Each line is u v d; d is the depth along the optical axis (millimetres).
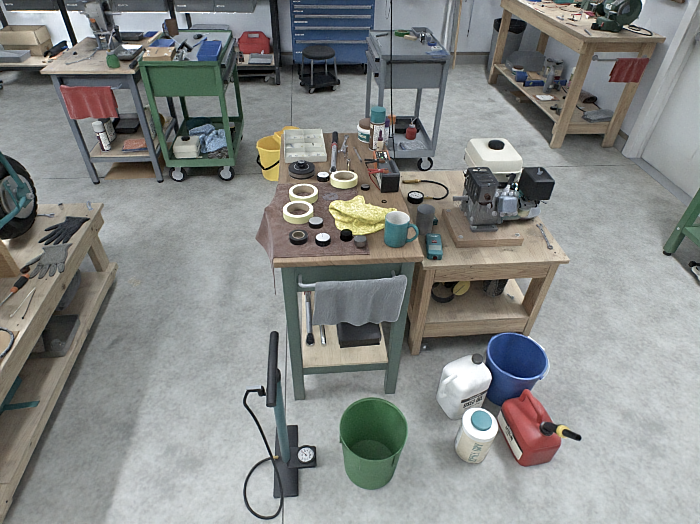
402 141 3560
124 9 4316
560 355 2153
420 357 2123
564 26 3534
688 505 1638
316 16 4728
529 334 2250
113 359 2070
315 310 1493
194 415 1864
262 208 3058
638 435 1845
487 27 5429
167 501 1604
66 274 1930
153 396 1927
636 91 3660
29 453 1634
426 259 1765
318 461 1728
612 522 1587
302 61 4757
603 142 3907
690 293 2512
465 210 1894
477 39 5507
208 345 2146
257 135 3936
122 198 3109
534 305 1974
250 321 2270
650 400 1974
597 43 3341
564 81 4459
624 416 1911
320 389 1975
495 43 5202
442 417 1885
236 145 3433
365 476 1569
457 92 4893
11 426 1679
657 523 1589
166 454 1734
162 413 1867
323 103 4549
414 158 3678
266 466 1708
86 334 2077
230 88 4811
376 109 1893
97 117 2850
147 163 3490
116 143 3282
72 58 2894
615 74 3376
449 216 1933
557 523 1580
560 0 4183
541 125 4261
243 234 2827
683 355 2172
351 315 1524
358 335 1841
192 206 3055
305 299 2048
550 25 3736
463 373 1766
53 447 1744
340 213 1559
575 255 2749
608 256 2750
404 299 1582
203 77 2818
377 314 1540
